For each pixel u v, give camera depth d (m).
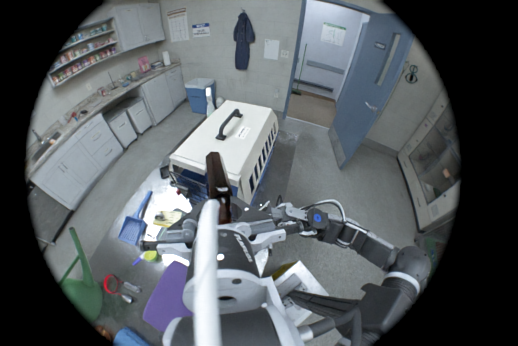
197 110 2.754
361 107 1.442
